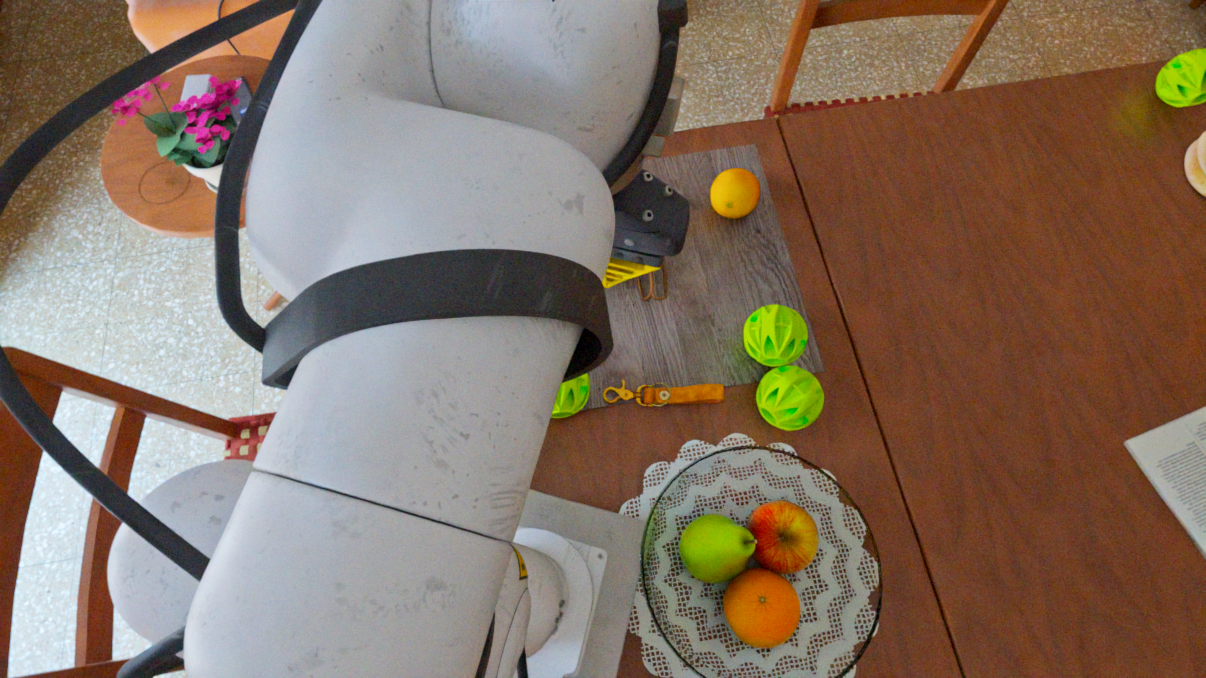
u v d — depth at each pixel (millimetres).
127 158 1177
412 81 236
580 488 726
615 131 254
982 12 1144
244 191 1122
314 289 178
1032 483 716
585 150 259
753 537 610
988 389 757
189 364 1618
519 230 182
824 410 753
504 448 173
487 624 174
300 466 156
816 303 804
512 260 176
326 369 167
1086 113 903
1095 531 696
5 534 695
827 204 857
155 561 231
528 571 425
